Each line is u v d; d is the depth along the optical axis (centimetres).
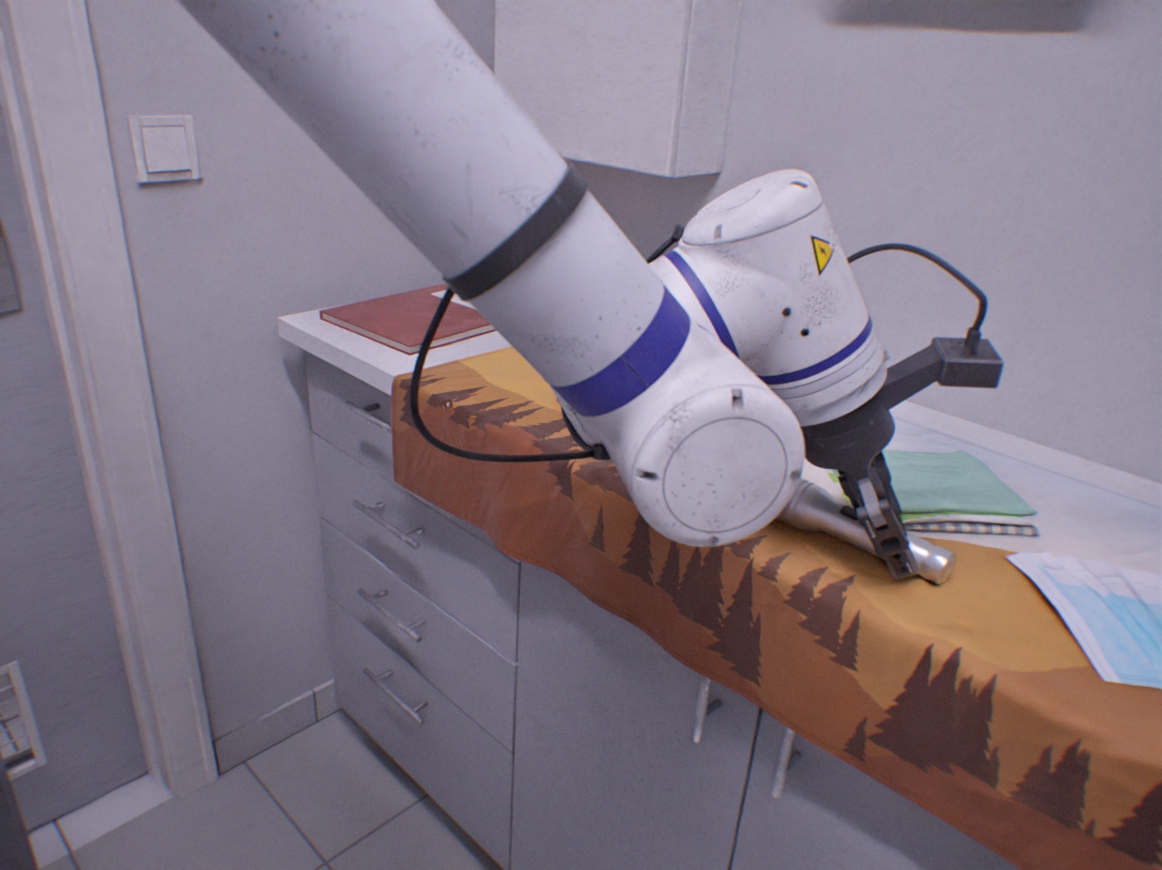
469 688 121.3
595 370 44.3
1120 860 57.0
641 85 110.7
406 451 108.4
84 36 100.9
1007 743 60.6
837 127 105.9
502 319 43.5
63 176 104.8
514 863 126.4
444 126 37.6
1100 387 92.8
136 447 122.9
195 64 112.1
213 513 136.8
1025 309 96.1
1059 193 90.6
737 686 78.5
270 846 142.3
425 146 37.7
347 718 169.6
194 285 122.1
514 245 40.1
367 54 35.7
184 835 143.3
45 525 126.2
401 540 124.0
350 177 40.3
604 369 44.2
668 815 96.7
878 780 69.7
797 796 81.6
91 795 147.3
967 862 69.9
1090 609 67.0
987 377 61.9
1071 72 86.8
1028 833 61.3
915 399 108.3
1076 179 89.1
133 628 136.2
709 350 47.4
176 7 108.2
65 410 122.7
